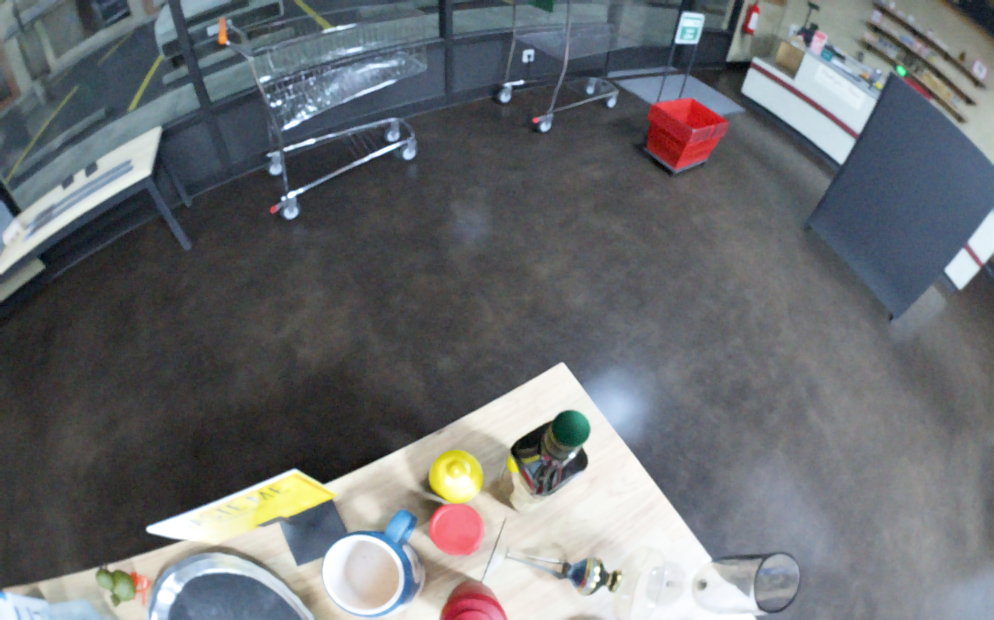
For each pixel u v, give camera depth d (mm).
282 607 324
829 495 1052
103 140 2669
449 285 1641
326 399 1308
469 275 1678
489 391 1362
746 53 3908
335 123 2277
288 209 1797
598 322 1554
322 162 2174
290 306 1543
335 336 1469
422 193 2000
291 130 2138
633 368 1430
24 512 716
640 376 1409
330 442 1214
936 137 989
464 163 2175
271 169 2037
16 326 1299
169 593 294
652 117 2097
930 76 2071
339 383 1350
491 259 1737
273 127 1450
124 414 1154
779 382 1382
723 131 2079
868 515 958
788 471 1141
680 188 2150
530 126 2470
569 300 1616
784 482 1116
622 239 1851
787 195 2242
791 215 2102
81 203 1165
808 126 2684
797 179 2402
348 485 434
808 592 827
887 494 993
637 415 1313
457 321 1535
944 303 1709
